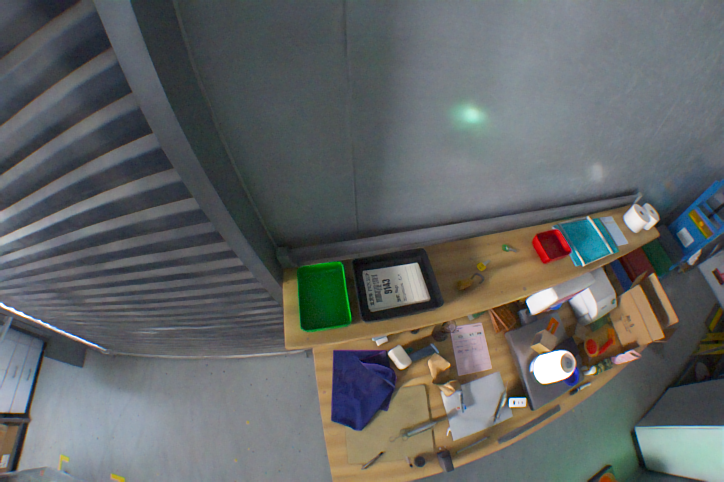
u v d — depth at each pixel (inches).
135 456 35.70
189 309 31.06
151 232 17.02
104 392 45.52
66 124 7.37
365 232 26.13
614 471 30.25
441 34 11.33
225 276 25.09
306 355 57.56
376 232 26.50
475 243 26.82
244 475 40.48
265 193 19.09
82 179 10.43
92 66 6.11
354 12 9.86
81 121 7.99
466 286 23.33
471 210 26.48
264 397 55.00
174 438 43.13
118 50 5.76
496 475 39.89
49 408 33.58
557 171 23.32
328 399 29.70
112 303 25.50
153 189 13.51
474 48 12.12
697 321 51.50
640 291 26.42
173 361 57.97
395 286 23.40
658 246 52.50
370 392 30.02
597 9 8.49
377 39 11.30
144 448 38.34
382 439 26.14
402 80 13.63
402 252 24.85
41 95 5.38
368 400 29.44
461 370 31.74
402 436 26.32
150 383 52.06
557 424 45.57
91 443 32.78
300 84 12.74
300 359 62.20
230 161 15.63
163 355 56.98
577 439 40.91
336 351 34.01
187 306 29.31
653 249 51.87
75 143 8.38
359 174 19.51
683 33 7.52
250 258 21.04
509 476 38.96
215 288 27.11
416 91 14.38
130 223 15.24
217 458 42.25
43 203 9.87
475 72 13.54
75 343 40.54
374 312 22.12
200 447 43.28
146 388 50.72
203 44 9.19
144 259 19.57
